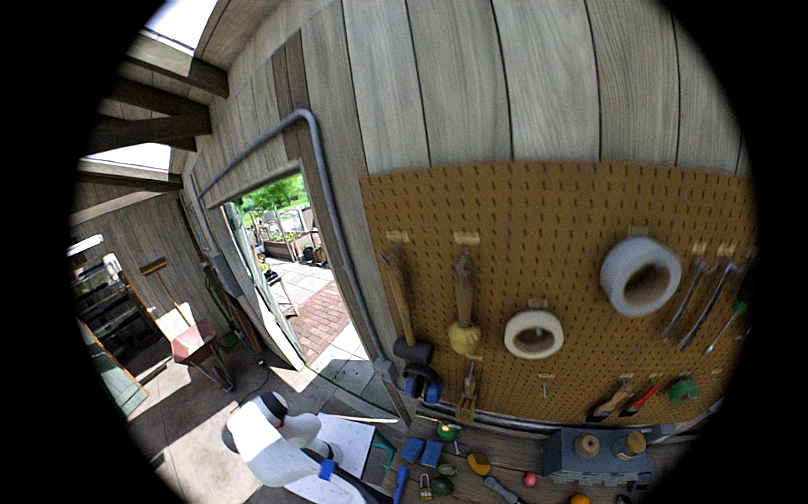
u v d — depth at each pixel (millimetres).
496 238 311
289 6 265
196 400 1275
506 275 330
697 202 138
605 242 234
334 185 438
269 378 1738
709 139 109
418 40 239
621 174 189
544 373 387
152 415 893
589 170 210
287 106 397
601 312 274
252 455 226
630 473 221
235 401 1393
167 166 1114
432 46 237
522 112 236
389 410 1445
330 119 367
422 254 386
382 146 350
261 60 364
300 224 7373
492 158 284
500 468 473
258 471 206
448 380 554
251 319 1838
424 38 234
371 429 800
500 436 593
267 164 521
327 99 349
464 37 214
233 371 1764
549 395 412
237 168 623
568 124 215
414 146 327
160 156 910
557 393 397
